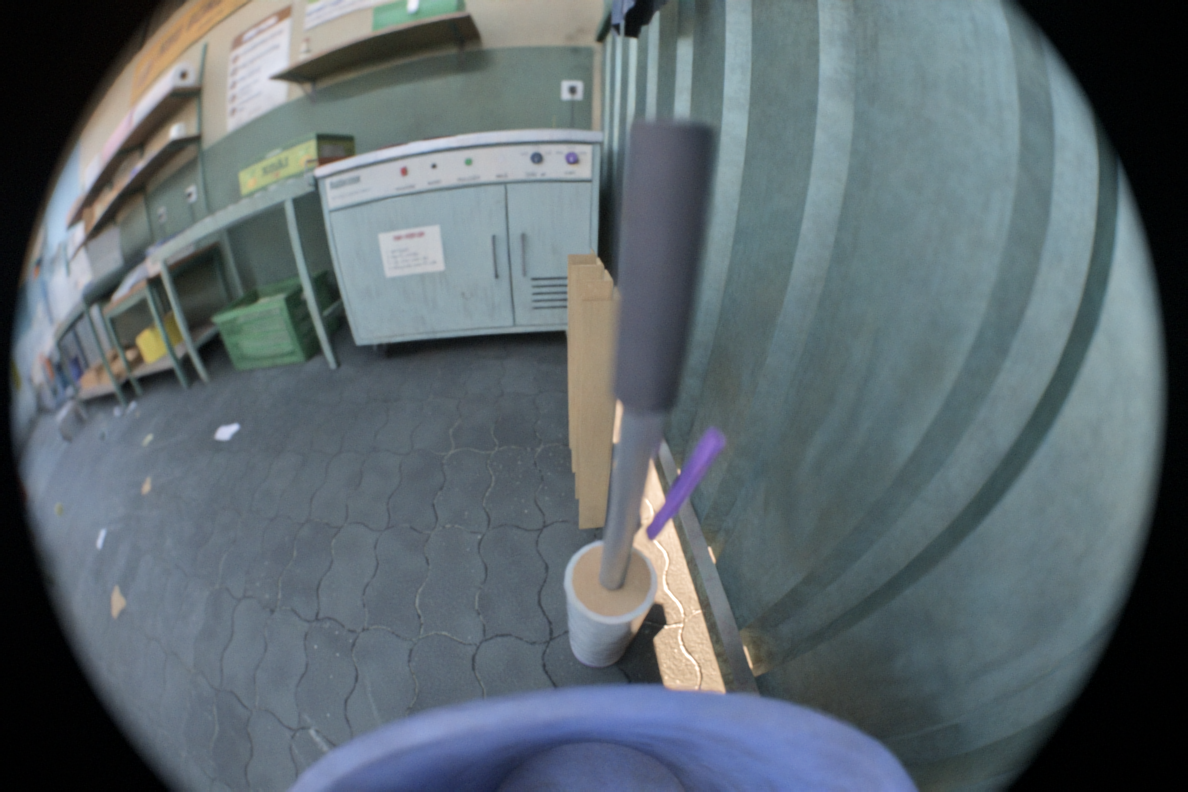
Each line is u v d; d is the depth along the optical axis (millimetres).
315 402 933
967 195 99
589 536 632
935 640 114
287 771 153
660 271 116
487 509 673
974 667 70
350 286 918
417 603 490
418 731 101
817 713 103
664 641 461
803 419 305
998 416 116
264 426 817
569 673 418
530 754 277
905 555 187
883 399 203
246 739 158
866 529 223
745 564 408
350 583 494
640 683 404
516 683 399
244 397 933
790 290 313
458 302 1017
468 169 790
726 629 402
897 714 114
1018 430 98
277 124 863
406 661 400
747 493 464
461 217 867
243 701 219
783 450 339
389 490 689
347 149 908
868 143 185
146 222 731
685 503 598
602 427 491
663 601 521
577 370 518
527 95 1091
